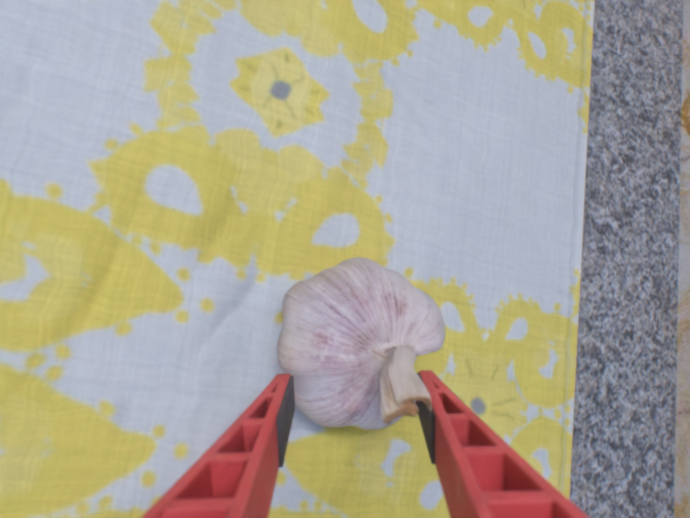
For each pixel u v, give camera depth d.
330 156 0.192
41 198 0.148
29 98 0.149
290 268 0.180
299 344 0.147
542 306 0.233
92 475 0.147
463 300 0.213
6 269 0.142
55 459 0.143
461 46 0.227
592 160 0.261
